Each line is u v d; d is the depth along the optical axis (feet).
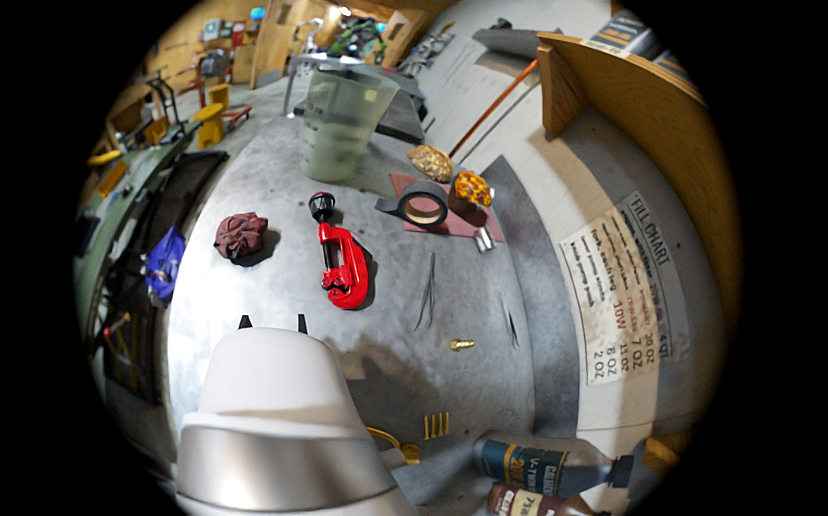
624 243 0.537
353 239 0.712
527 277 1.185
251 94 4.413
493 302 1.022
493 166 1.546
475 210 1.081
